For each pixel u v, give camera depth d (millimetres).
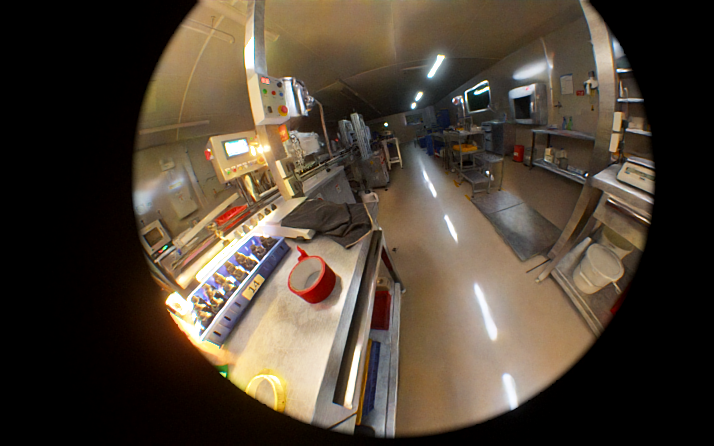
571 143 915
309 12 517
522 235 726
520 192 1258
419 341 370
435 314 500
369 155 2288
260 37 251
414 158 4227
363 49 1388
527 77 1346
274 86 363
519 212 953
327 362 56
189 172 767
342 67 1728
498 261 671
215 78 479
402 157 4779
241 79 799
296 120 874
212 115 887
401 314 543
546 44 659
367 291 200
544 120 1289
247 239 253
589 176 238
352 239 291
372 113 7148
